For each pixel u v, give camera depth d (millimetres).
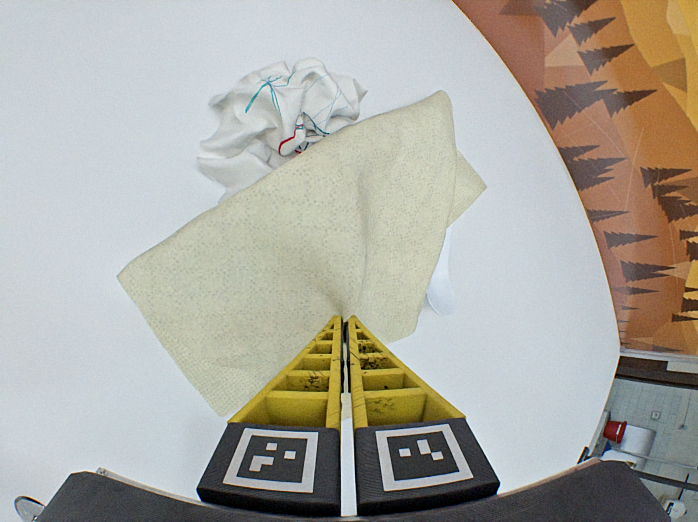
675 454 1020
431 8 273
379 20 232
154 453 136
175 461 141
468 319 262
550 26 244
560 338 369
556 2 210
